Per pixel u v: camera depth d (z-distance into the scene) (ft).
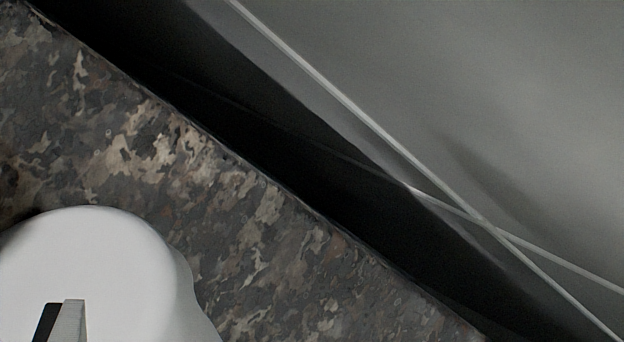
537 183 1.007
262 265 1.129
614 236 1.032
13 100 0.899
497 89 0.808
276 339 1.175
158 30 1.345
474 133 0.966
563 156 0.876
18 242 0.903
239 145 1.966
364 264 1.226
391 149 1.233
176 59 1.471
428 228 1.631
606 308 1.419
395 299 1.278
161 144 1.004
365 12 0.812
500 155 0.987
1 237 0.910
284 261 1.147
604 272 1.217
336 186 1.761
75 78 0.928
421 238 1.778
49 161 0.937
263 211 1.107
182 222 1.047
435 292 2.476
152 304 0.842
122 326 0.836
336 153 1.469
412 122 1.059
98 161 0.967
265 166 2.047
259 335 1.157
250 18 1.034
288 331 1.182
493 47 0.726
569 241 1.167
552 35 0.648
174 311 0.848
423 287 2.491
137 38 1.488
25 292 0.874
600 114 0.732
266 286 1.142
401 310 1.290
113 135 0.969
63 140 0.939
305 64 1.093
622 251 1.072
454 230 1.512
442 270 2.032
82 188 0.966
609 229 1.018
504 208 1.197
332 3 0.838
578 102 0.734
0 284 0.884
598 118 0.742
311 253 1.168
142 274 0.858
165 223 1.034
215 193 1.061
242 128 1.736
